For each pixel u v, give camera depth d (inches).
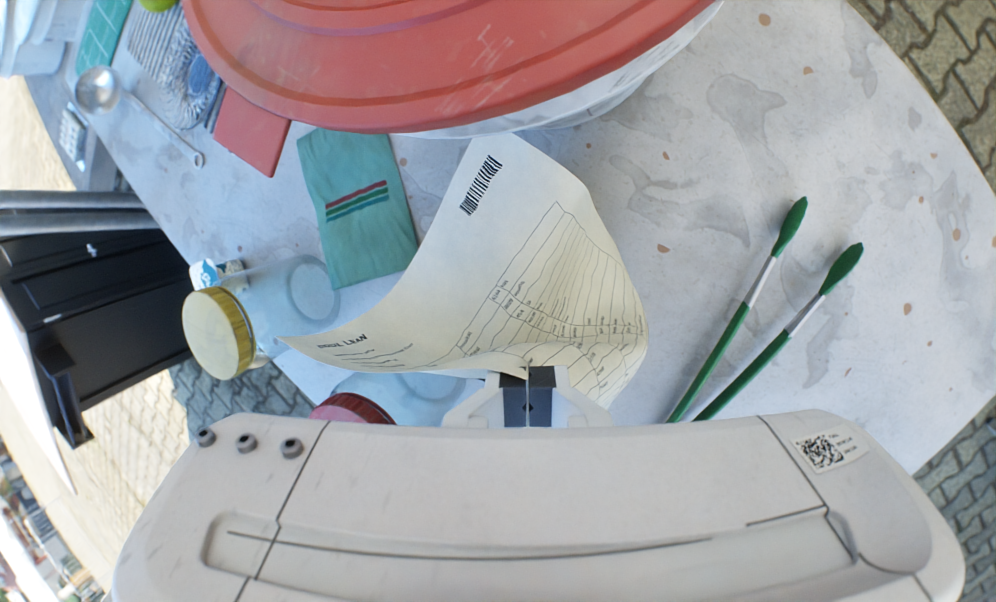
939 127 8.94
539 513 3.14
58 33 21.51
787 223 11.10
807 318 11.45
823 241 11.36
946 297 10.28
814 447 3.43
